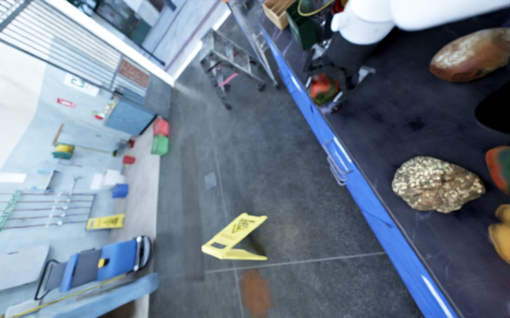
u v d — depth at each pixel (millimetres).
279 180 1409
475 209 255
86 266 1926
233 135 1971
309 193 1221
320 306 992
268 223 1360
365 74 268
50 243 2973
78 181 3708
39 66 2883
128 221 3271
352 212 1024
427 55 347
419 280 399
